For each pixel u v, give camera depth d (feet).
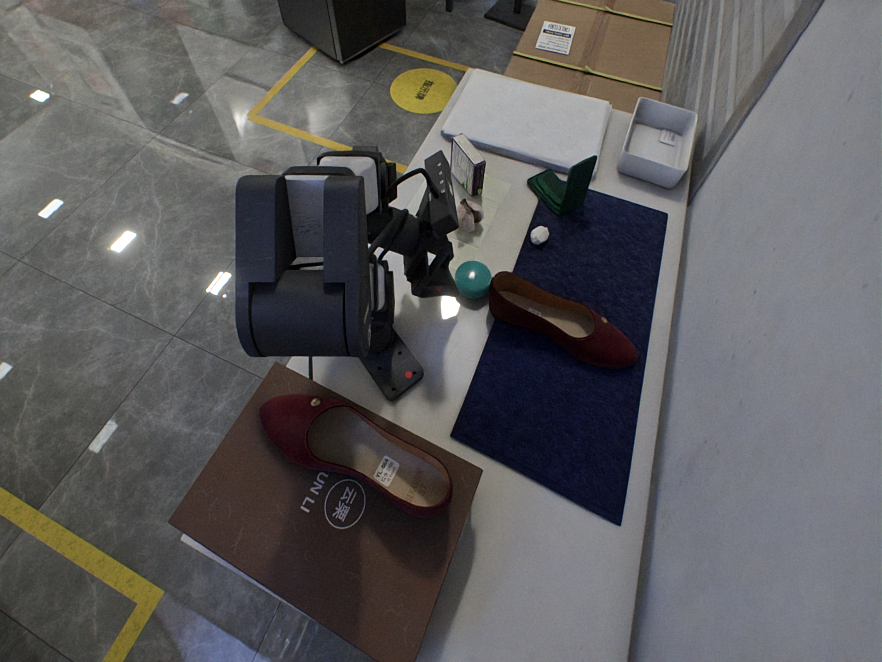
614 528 1.789
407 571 1.425
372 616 1.363
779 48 2.134
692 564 1.459
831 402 1.090
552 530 1.781
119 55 7.700
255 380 4.693
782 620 1.020
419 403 2.041
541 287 2.368
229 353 4.847
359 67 7.652
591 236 2.556
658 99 3.645
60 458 4.251
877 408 0.954
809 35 1.902
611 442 1.952
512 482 1.872
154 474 4.193
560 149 2.884
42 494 4.085
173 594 3.710
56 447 4.303
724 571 1.284
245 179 0.969
